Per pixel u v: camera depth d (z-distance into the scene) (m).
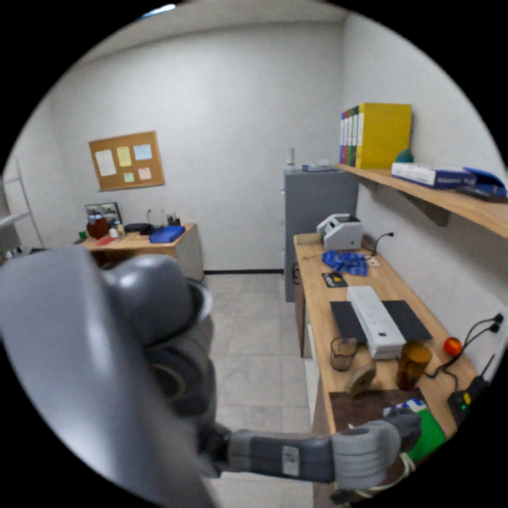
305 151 2.404
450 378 0.665
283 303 2.484
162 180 2.632
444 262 0.903
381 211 1.514
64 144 2.516
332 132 2.299
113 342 0.106
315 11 1.639
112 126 2.409
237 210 2.745
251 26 1.914
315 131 2.309
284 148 2.408
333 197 1.972
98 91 2.239
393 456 0.273
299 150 2.405
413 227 1.138
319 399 0.890
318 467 0.263
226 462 0.343
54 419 0.065
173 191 2.701
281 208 2.694
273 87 2.157
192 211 2.793
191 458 0.100
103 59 2.077
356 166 1.200
